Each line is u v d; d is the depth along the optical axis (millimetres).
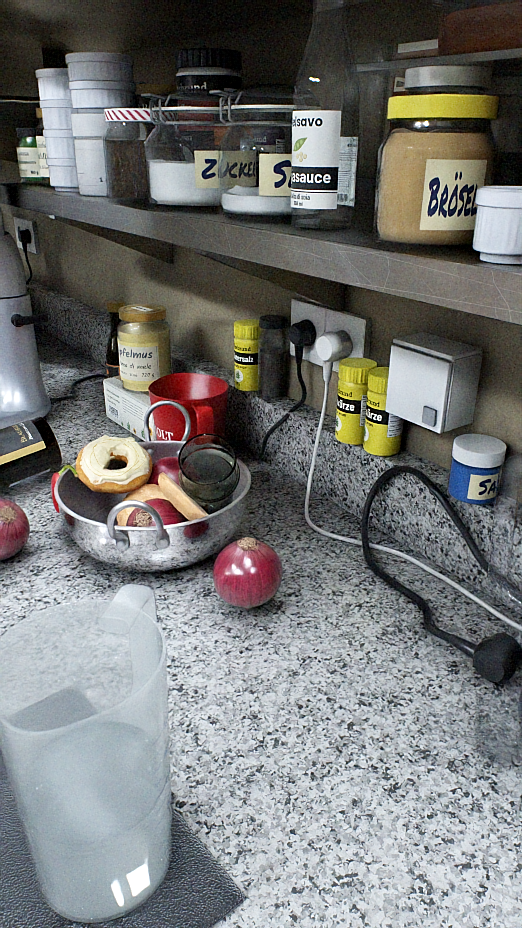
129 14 839
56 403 1320
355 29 777
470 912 452
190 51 832
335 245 507
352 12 775
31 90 1334
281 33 876
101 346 1519
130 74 863
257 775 549
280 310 1024
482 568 733
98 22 898
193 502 772
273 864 481
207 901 455
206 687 637
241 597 692
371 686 640
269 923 445
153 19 872
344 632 710
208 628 714
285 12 817
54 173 966
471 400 765
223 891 461
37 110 1026
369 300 867
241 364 1061
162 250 1229
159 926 440
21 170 1118
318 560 832
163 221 706
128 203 801
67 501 850
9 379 1189
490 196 401
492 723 600
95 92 844
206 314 1202
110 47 1138
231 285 1115
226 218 654
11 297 1155
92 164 879
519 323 398
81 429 1203
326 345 887
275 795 532
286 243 553
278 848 492
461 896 462
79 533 761
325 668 661
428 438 844
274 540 873
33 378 1210
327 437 936
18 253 1139
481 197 408
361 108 799
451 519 756
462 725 598
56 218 1099
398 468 824
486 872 477
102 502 910
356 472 904
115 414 1217
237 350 1056
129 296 1441
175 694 628
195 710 611
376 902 458
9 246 1114
